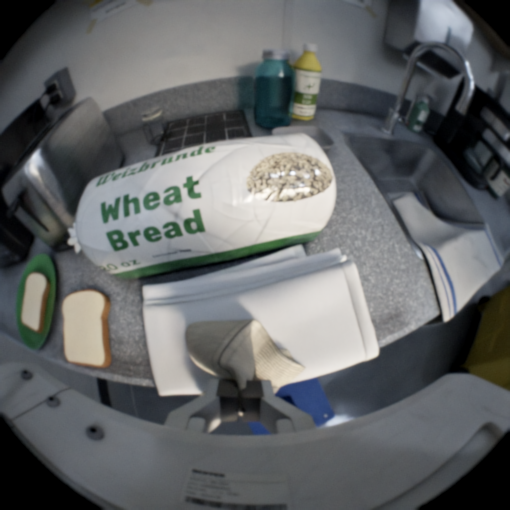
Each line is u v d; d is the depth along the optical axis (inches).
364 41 11.81
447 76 10.29
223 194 6.23
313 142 7.22
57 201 6.74
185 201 6.07
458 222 15.72
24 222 5.98
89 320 7.34
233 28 10.89
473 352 25.21
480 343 24.09
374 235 10.79
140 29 8.10
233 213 6.50
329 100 18.97
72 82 9.19
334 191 7.05
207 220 6.41
